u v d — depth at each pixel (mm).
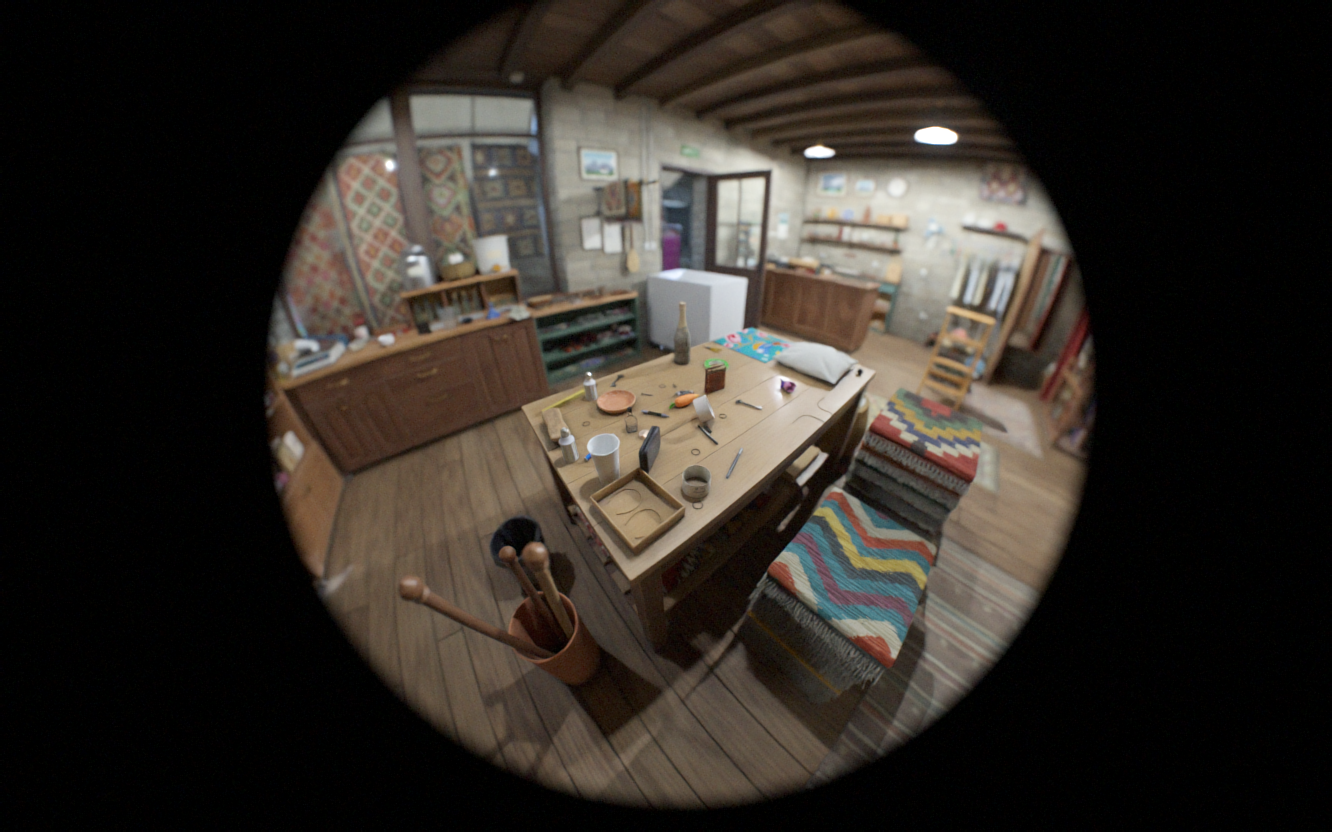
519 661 922
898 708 730
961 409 2495
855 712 752
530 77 1830
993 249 2790
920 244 3697
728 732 750
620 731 750
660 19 1294
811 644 764
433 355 1815
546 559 469
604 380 1378
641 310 3569
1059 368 2233
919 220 3579
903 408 1188
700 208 3838
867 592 732
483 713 732
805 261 3703
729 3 1132
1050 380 2344
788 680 890
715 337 3015
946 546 1298
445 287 1912
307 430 1349
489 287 2349
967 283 3365
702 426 1074
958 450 928
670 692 873
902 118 2164
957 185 2996
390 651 830
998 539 1269
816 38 1340
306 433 1295
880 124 2378
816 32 1299
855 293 3270
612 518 723
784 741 708
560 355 2805
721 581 1274
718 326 2984
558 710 789
